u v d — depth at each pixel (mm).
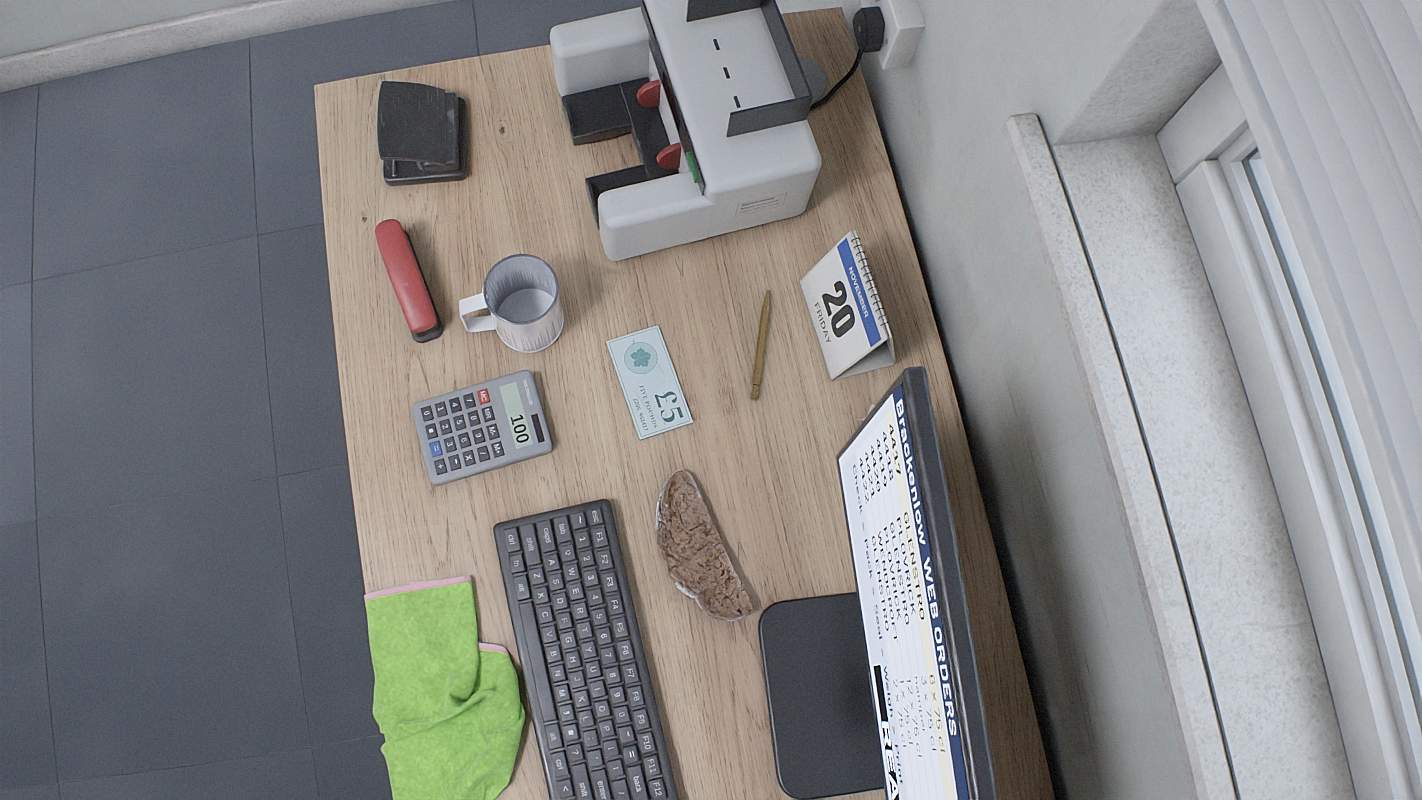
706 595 1140
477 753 1075
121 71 2094
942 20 1106
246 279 1980
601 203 1150
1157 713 890
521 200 1271
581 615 1115
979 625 1161
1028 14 909
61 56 2014
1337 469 780
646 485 1183
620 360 1218
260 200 2029
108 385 1901
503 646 1122
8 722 1710
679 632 1139
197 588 1808
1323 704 789
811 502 1189
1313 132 525
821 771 1089
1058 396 1002
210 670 1769
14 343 1910
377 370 1199
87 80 2084
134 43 2045
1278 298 820
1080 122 879
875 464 936
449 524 1155
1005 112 1000
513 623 1117
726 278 1259
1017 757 1122
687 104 1156
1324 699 791
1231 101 806
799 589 1161
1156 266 891
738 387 1222
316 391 1927
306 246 2007
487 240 1253
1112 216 902
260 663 1780
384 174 1253
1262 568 819
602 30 1210
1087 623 1013
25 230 1978
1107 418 849
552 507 1168
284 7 2069
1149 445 843
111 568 1805
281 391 1922
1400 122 467
